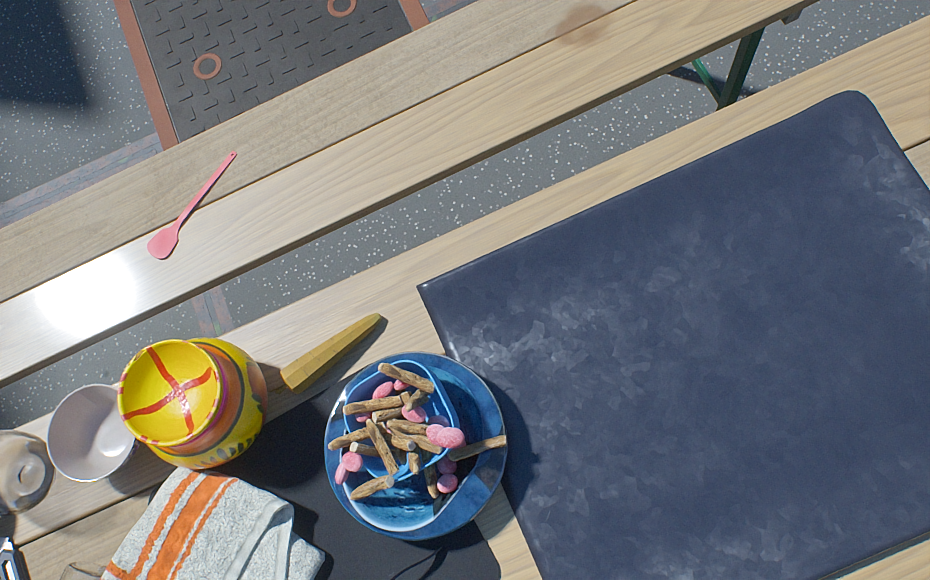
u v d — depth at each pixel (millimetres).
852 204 814
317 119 1287
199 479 800
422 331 849
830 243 807
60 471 814
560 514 774
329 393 842
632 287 826
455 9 1854
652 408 789
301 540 790
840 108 829
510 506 786
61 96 1957
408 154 1244
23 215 1879
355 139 1266
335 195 1244
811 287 798
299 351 864
